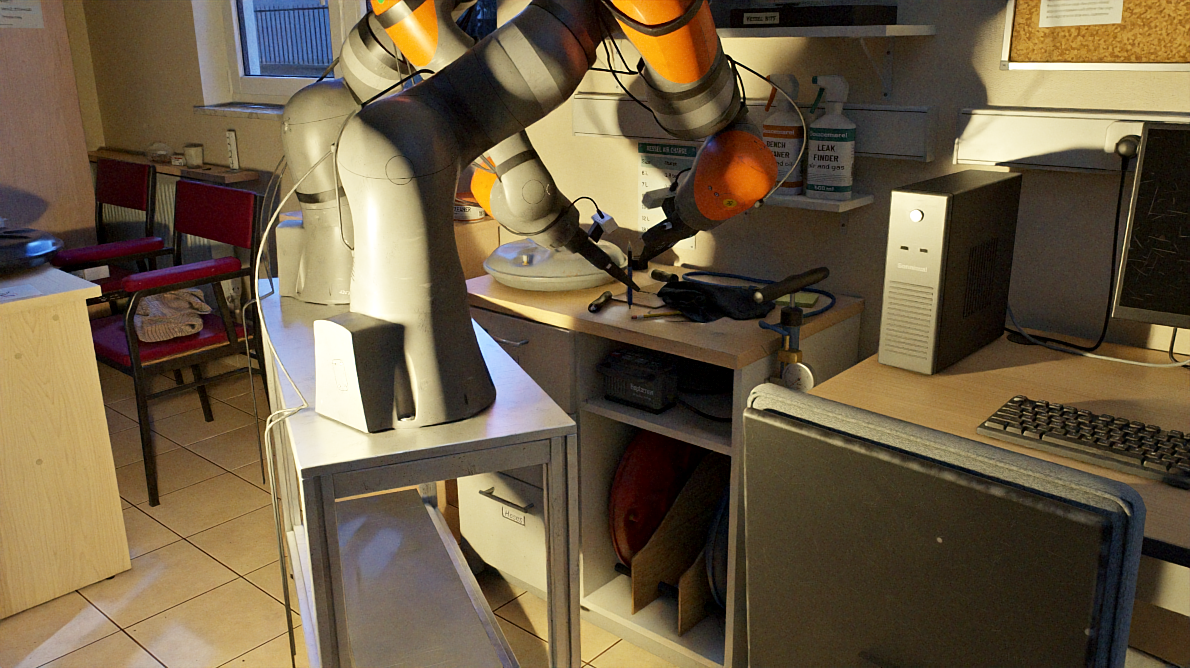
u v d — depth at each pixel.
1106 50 1.639
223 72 3.739
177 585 2.405
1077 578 0.882
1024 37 1.719
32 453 2.240
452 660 1.690
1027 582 0.919
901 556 1.016
